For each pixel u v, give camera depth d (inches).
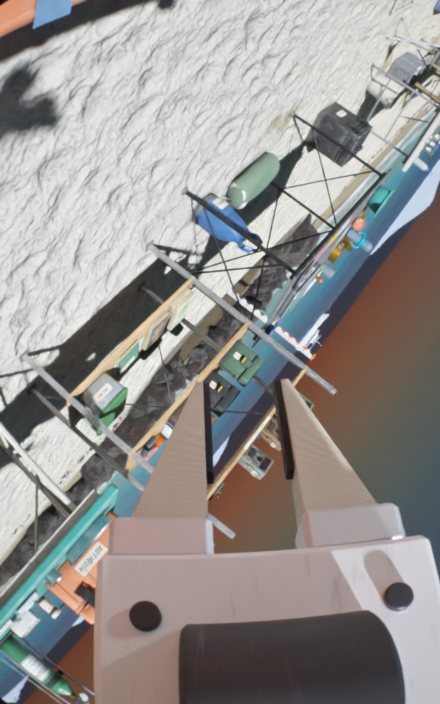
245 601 3.54
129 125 66.29
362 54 132.25
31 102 46.35
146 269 112.46
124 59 53.93
